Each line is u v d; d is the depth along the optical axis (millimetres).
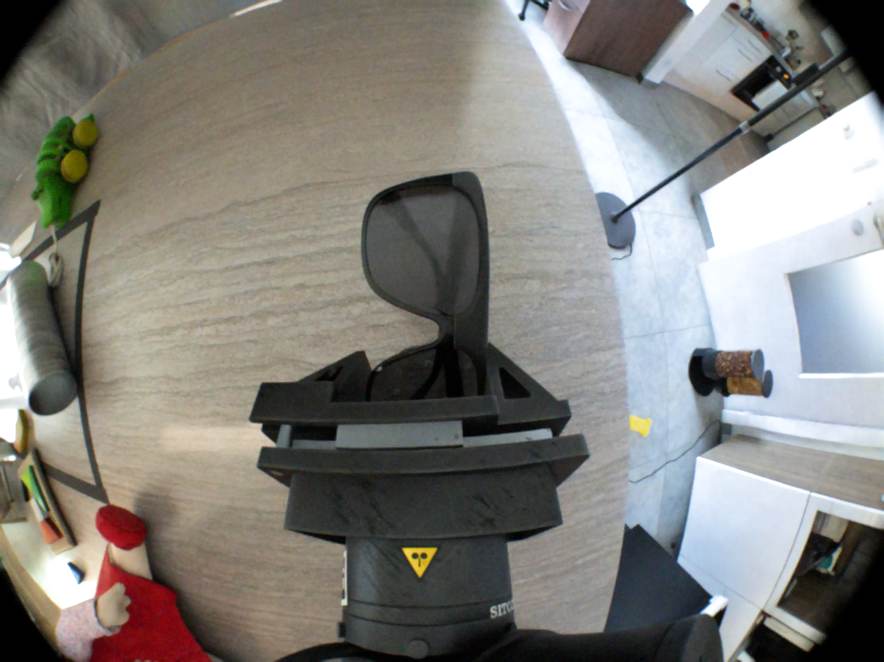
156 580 165
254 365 198
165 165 205
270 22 228
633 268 1155
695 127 1311
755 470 664
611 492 207
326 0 236
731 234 1013
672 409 1118
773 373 794
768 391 757
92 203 194
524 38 244
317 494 75
